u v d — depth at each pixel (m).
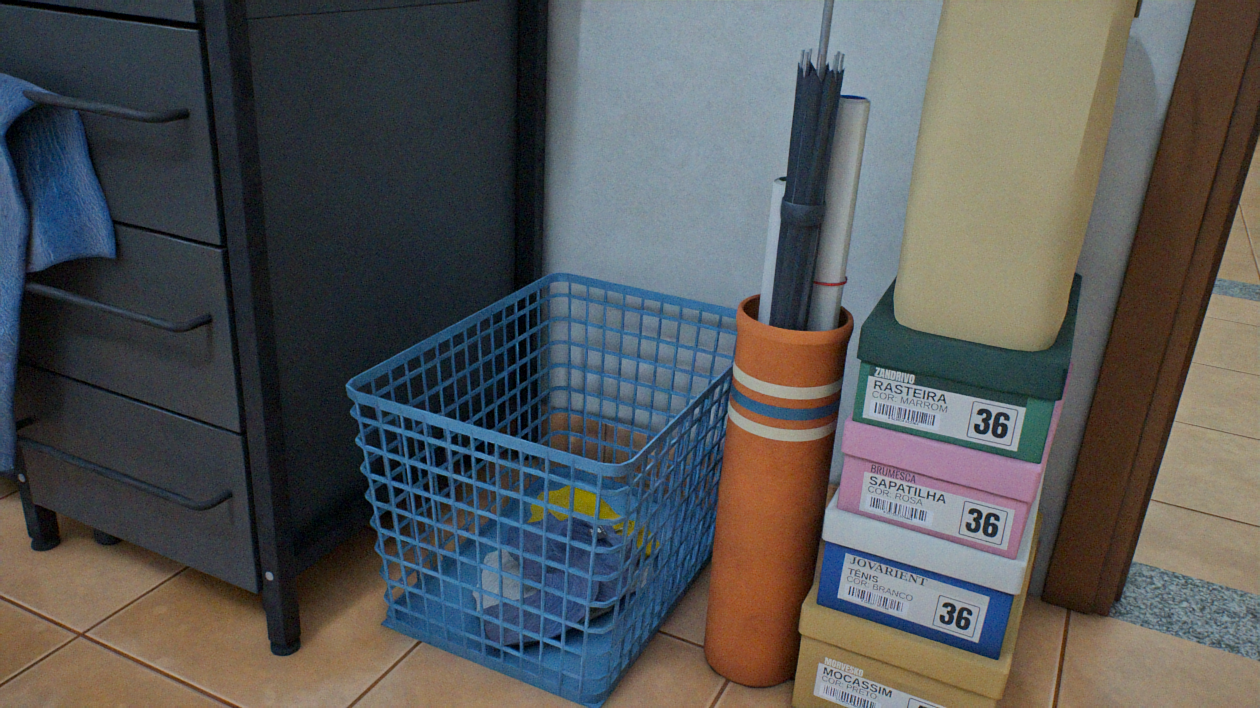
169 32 0.865
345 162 1.048
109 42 0.900
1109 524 1.194
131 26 0.882
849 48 1.154
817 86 0.843
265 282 0.945
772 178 1.245
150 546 1.132
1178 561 1.365
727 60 1.221
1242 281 2.538
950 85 0.822
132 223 0.967
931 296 0.884
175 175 0.920
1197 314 1.124
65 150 0.961
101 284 1.017
